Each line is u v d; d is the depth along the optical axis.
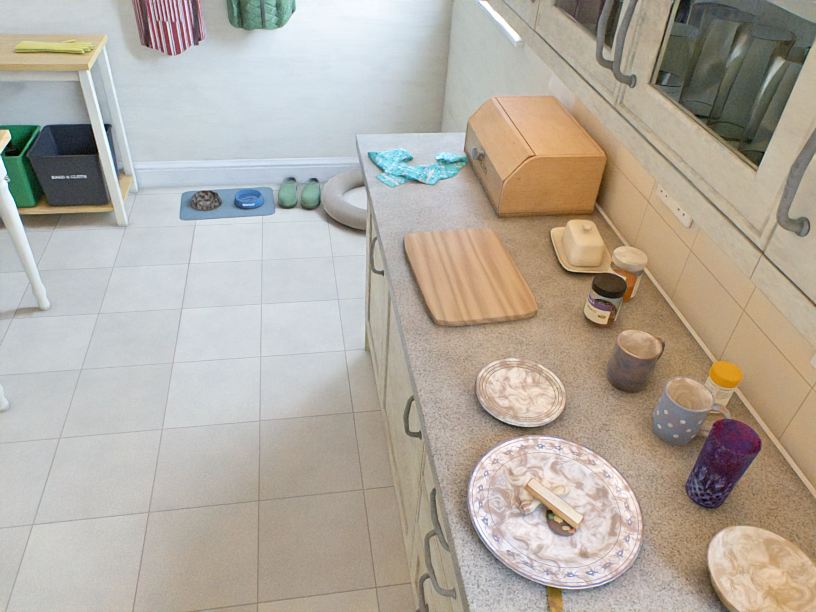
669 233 1.433
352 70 3.297
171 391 2.372
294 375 2.470
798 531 1.006
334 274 2.984
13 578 1.803
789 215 0.665
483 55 2.730
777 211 0.631
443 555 1.251
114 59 3.080
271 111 3.362
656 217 1.481
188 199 3.421
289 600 1.798
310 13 3.093
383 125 3.511
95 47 2.838
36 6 2.889
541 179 1.636
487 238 1.580
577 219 1.706
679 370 1.276
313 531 1.965
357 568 1.881
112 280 2.859
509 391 1.191
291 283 2.914
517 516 0.993
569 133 1.716
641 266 1.373
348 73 3.303
